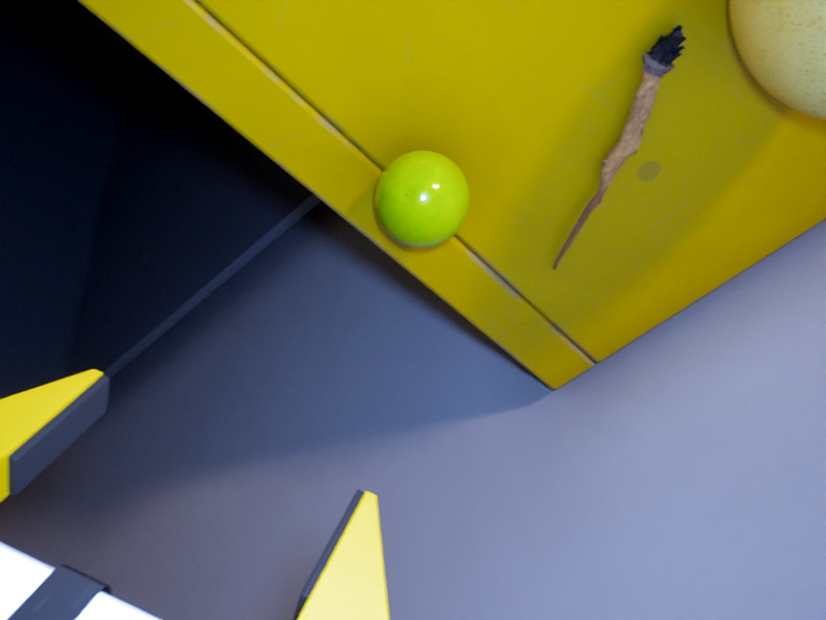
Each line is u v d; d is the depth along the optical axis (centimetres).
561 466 42.7
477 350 51.5
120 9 27.5
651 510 38.1
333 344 62.5
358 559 17.0
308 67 29.8
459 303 38.9
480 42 30.1
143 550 65.6
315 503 54.4
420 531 47.0
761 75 27.6
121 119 120.4
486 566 42.7
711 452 37.6
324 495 54.2
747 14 26.6
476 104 31.9
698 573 35.2
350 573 16.7
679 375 40.8
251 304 74.7
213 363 73.8
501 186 34.7
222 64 29.3
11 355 84.0
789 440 35.5
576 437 43.0
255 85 30.0
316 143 32.0
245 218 75.9
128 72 128.5
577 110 32.7
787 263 39.9
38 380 84.9
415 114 31.8
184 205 87.4
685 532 36.5
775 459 35.4
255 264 78.2
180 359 78.6
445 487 47.4
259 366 68.2
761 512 34.7
